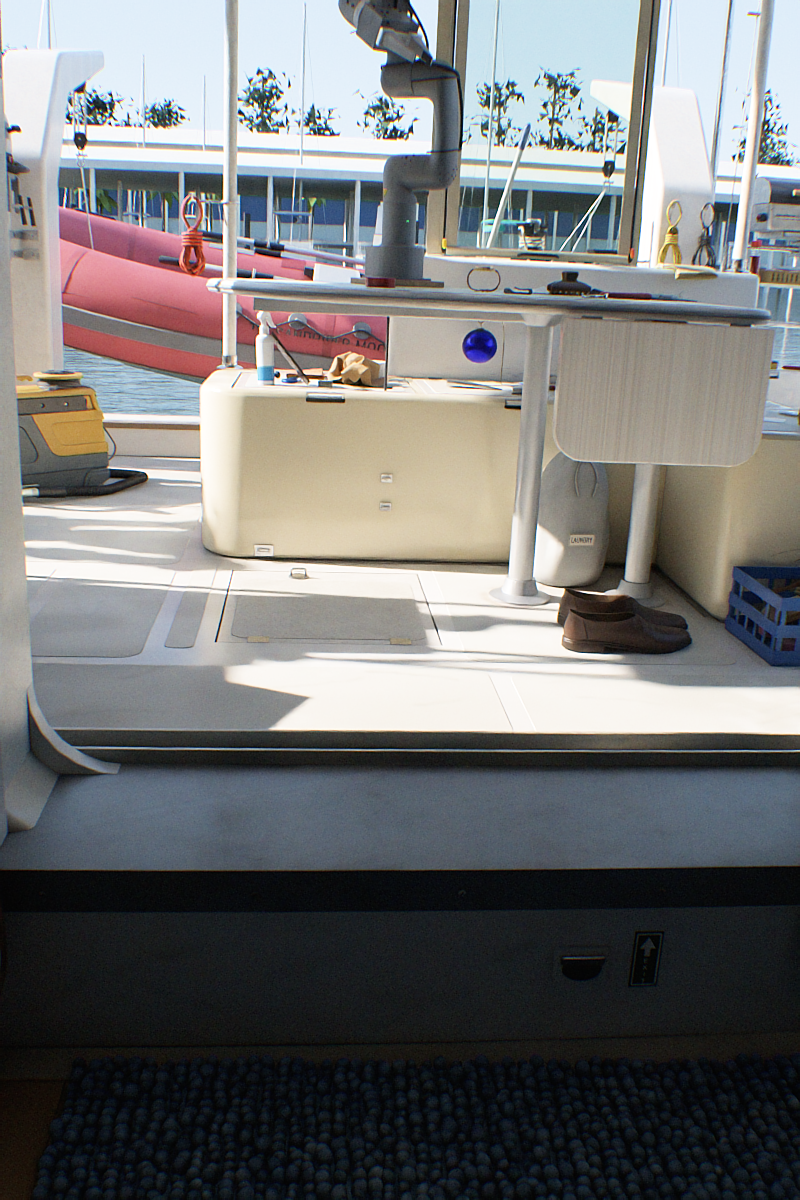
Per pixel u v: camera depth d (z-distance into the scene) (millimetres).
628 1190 915
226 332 3197
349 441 2816
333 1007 1082
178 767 1215
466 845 1079
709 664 2257
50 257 3904
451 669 2161
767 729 1938
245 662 2151
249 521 2856
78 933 1033
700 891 1073
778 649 2251
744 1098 1027
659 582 2859
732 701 2062
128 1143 950
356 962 1068
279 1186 904
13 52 3963
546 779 1229
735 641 2410
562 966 1082
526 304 2004
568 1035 1117
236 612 2448
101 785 1165
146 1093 1006
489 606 2579
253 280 2431
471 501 2890
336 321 4454
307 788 1182
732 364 2039
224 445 2807
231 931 1046
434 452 2843
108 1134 947
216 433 2808
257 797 1156
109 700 1931
